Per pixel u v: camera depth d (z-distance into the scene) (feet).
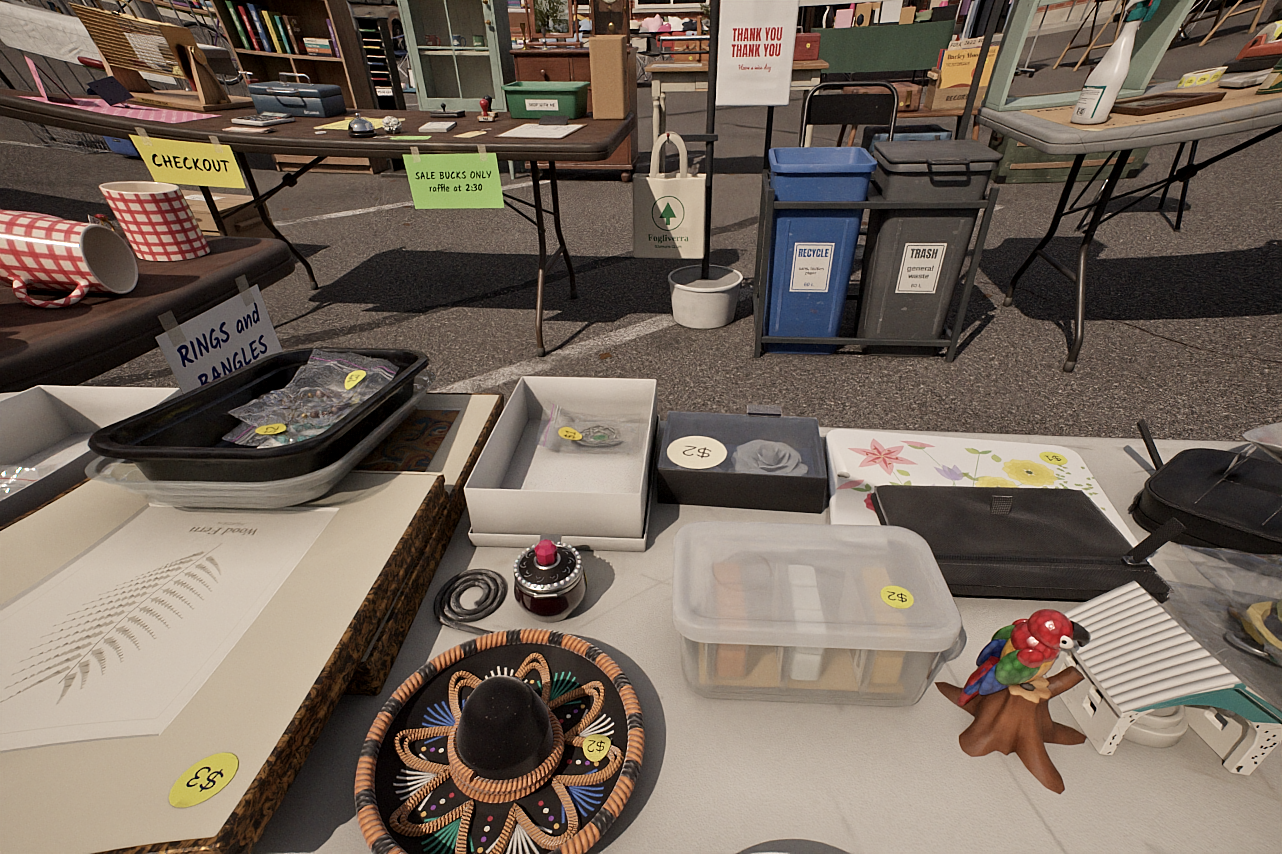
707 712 1.255
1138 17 6.285
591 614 1.463
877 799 1.117
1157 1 6.169
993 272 10.575
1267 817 1.143
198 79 8.266
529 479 1.840
